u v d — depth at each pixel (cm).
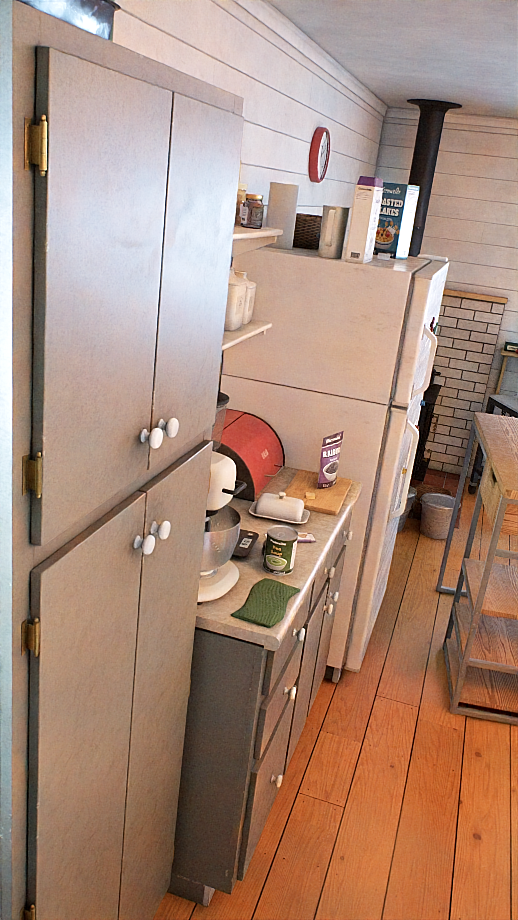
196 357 142.6
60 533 109.7
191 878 209.9
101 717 134.2
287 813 246.2
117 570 127.5
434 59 325.2
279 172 316.6
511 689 312.9
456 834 246.2
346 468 282.5
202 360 146.1
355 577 294.8
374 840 239.9
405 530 467.3
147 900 187.9
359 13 258.6
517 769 278.0
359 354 268.3
